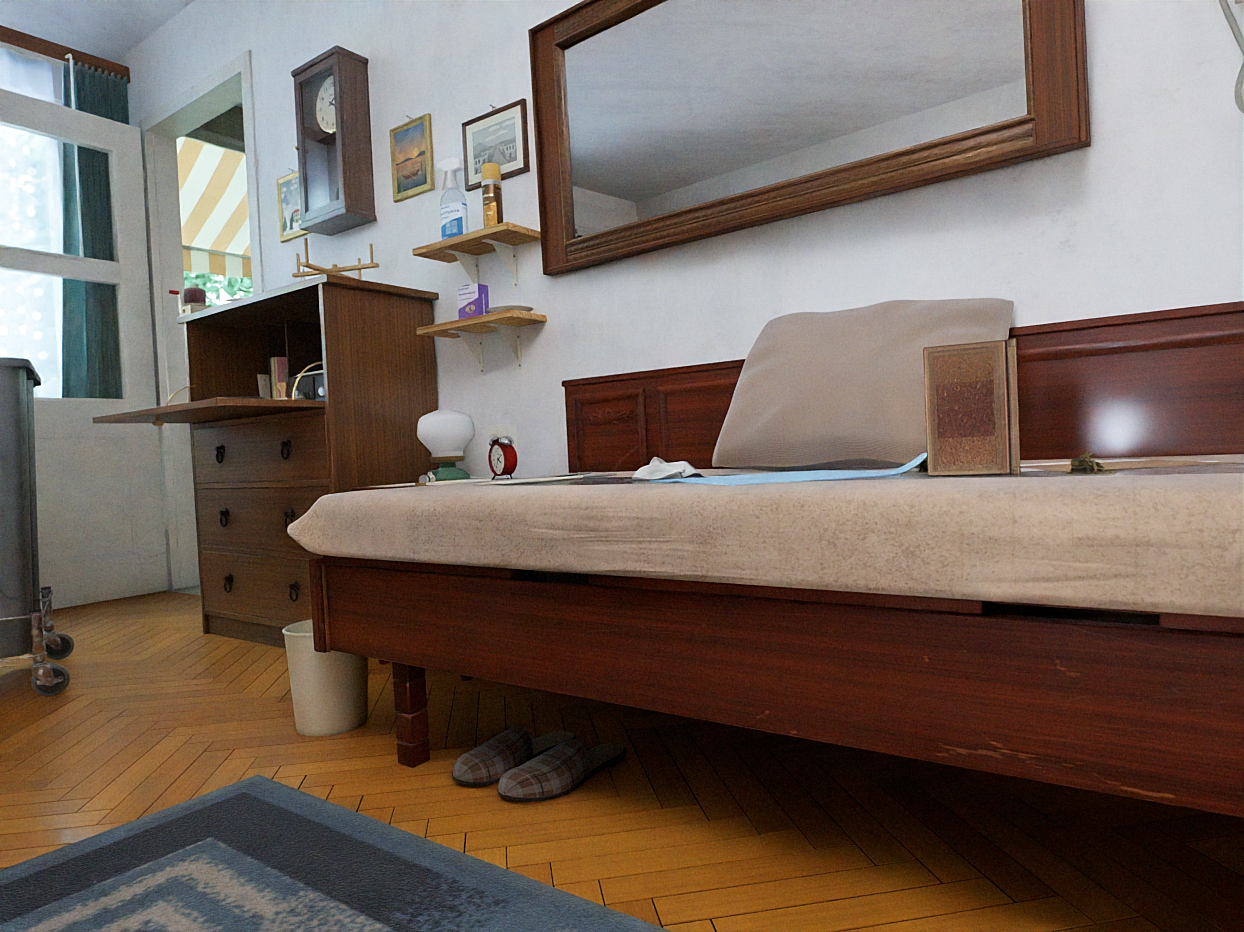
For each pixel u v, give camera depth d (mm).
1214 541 698
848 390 1439
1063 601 773
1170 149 1400
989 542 809
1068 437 1476
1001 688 831
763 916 936
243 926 951
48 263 3295
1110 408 1434
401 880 1043
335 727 1638
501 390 2399
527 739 1442
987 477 981
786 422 1479
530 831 1178
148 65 3620
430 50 2507
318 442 2254
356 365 2293
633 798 1274
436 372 2566
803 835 1126
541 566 1175
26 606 2010
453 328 2310
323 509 1498
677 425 1980
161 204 3701
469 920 945
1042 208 1525
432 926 936
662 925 930
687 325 2005
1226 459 1160
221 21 3231
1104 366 1436
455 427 2255
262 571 2467
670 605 1071
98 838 1198
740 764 1389
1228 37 1343
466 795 1315
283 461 2365
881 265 1712
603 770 1392
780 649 979
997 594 808
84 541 3386
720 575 999
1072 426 1471
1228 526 692
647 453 2038
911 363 1418
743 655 1009
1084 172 1480
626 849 1111
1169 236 1408
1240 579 689
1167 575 721
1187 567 712
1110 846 1051
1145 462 1099
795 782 1304
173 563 3712
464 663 1318
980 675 843
